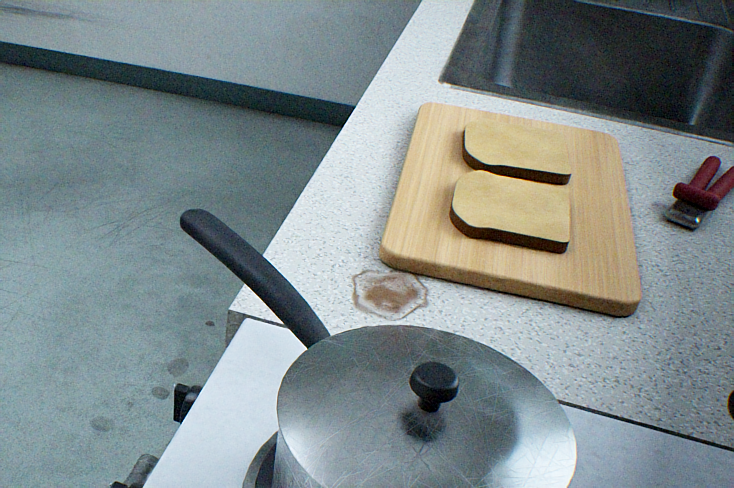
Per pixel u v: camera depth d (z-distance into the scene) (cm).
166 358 205.6
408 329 54.9
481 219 76.8
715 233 81.2
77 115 308.8
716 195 81.3
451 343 53.6
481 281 73.1
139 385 198.1
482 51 117.5
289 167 280.0
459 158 88.7
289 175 275.8
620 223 79.2
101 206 259.6
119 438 185.0
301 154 287.2
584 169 87.4
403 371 50.8
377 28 279.7
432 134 93.0
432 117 96.4
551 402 49.7
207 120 306.6
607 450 58.3
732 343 67.8
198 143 292.5
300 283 73.7
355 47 286.4
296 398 49.7
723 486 55.6
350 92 295.9
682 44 133.6
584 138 93.2
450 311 70.9
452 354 52.3
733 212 84.4
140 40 317.8
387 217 82.3
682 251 78.5
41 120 305.5
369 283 73.7
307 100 303.3
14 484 174.6
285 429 48.0
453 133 93.3
